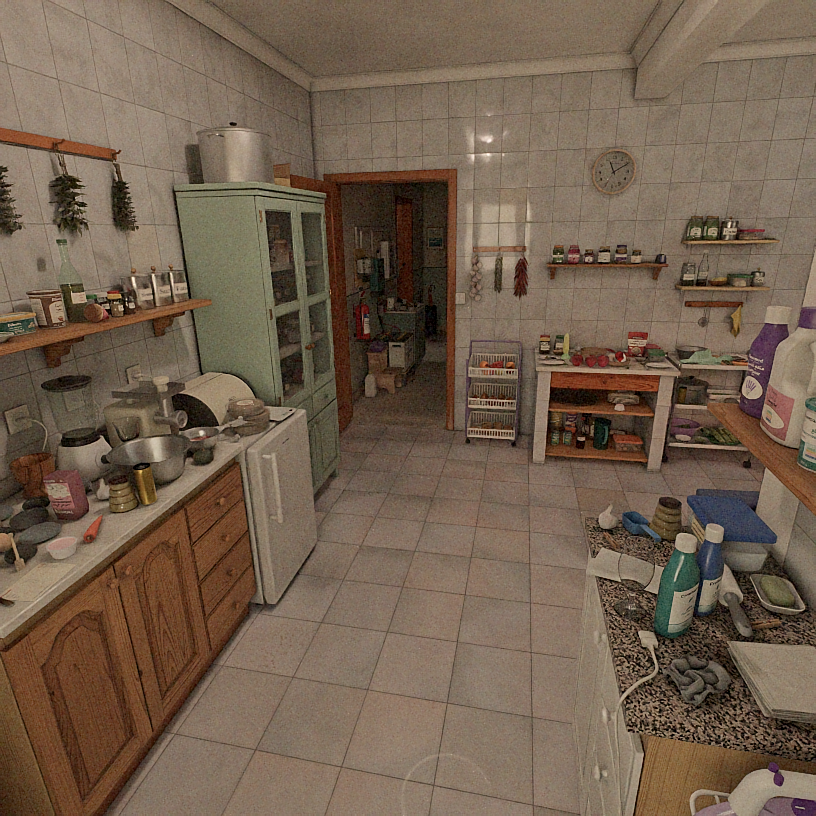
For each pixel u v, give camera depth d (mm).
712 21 2249
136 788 1702
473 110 3843
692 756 939
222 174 2506
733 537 1281
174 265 2580
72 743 1431
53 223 1907
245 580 2317
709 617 1175
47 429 1926
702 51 2635
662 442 3756
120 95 2185
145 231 2370
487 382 4488
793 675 987
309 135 4081
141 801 1663
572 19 2938
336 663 2182
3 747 1348
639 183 3775
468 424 4367
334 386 3611
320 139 4129
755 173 3612
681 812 986
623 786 1023
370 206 5775
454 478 3785
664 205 3787
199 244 2588
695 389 3848
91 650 1472
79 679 1435
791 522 1312
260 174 2567
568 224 3958
